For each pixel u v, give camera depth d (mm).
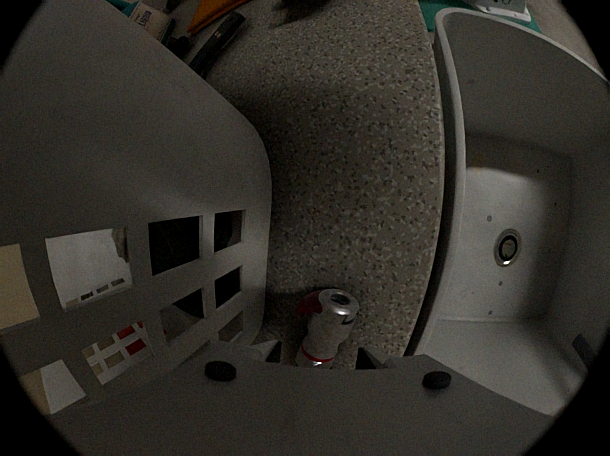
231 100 170
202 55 166
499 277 298
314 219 140
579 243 137
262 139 155
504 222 296
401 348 114
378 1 103
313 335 112
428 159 105
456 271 352
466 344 257
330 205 134
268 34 150
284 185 148
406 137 110
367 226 124
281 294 155
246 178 113
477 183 326
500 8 112
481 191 322
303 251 144
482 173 318
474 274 331
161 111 54
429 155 105
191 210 74
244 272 121
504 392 107
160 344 56
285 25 142
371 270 124
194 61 173
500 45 93
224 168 92
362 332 127
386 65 110
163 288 61
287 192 148
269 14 149
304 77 137
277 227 153
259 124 156
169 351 60
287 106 144
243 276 120
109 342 281
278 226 152
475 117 264
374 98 117
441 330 322
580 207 143
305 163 140
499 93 169
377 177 120
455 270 353
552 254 216
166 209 61
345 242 131
